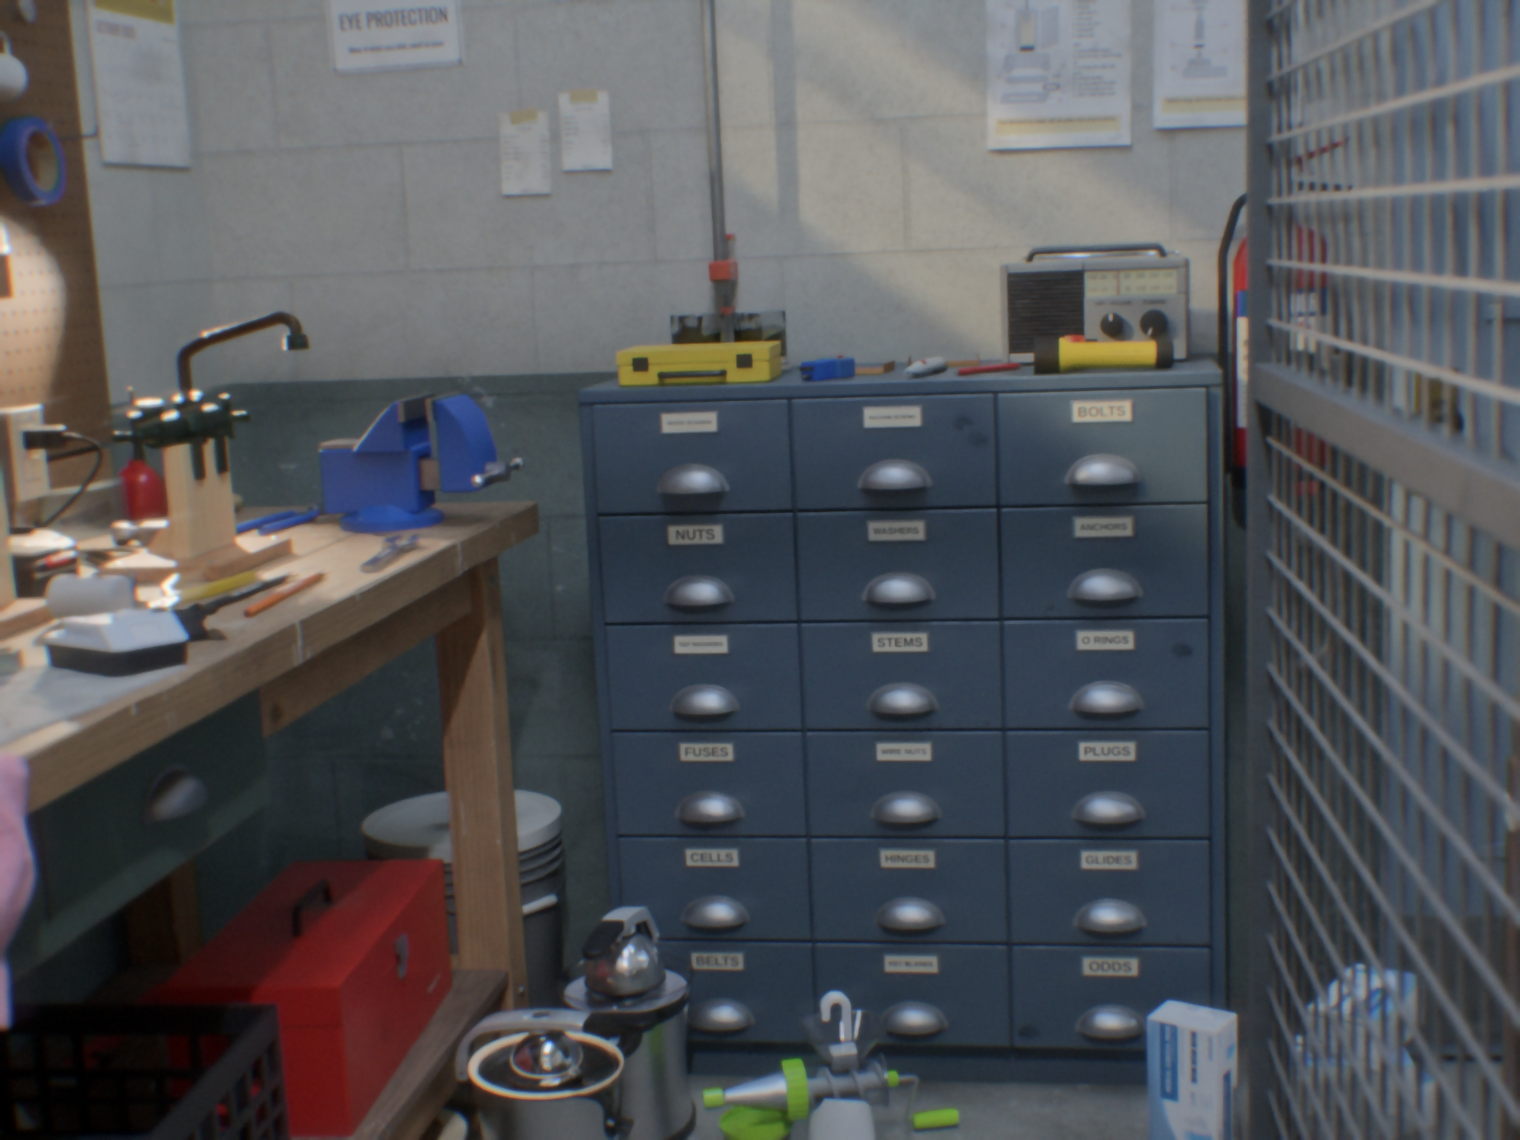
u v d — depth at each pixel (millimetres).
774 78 3039
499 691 2743
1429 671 2817
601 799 3290
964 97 3003
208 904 3170
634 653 2838
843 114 3033
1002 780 2793
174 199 3091
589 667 3252
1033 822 2798
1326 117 2932
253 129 3172
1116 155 2986
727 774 2851
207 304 3200
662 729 2853
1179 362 2842
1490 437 2750
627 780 2874
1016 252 3033
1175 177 2979
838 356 2828
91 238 2788
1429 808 1118
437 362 3197
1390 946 2895
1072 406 2684
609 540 2814
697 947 2905
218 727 1887
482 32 3091
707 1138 2773
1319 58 1406
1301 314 2825
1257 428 1685
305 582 2123
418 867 2650
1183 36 2940
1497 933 2873
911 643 2774
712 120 2977
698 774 2857
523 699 3279
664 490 2771
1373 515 1277
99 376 2805
